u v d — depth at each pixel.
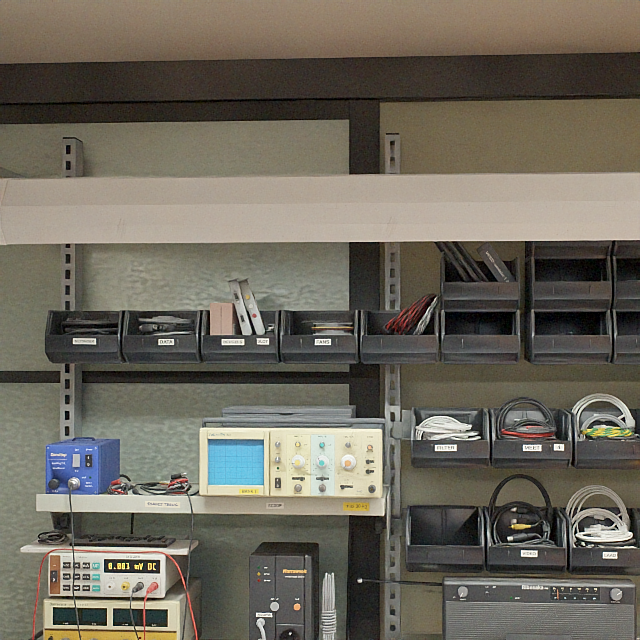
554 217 1.938
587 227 1.940
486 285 2.428
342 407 2.511
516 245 2.746
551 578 2.439
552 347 2.417
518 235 1.958
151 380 2.756
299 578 2.395
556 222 1.938
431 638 2.577
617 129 2.733
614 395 2.722
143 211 1.989
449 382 2.752
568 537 2.456
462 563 2.423
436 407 2.624
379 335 2.443
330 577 2.413
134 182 2.019
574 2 2.282
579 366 2.730
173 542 2.491
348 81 2.720
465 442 2.427
